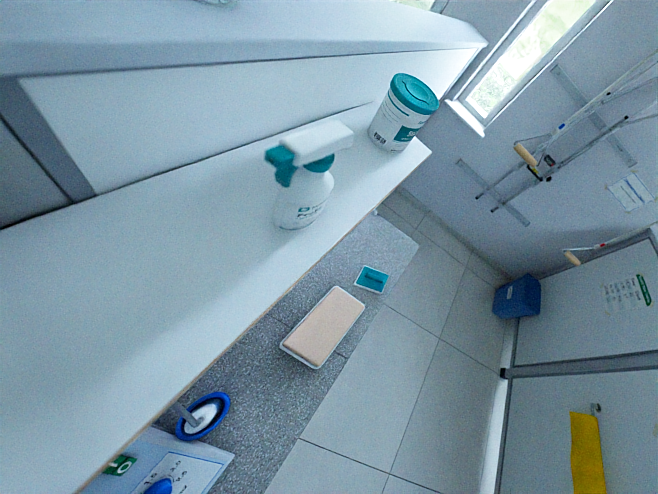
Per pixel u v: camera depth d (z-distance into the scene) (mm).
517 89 1341
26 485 139
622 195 1469
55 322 174
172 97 218
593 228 1678
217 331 228
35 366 160
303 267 308
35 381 157
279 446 437
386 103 455
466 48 952
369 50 402
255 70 270
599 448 929
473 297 1863
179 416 383
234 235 277
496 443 1364
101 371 176
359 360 1150
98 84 170
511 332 1927
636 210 1509
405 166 551
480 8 1089
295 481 822
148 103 205
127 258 214
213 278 246
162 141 240
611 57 1077
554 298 1769
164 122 229
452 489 1109
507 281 2245
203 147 288
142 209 236
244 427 422
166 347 203
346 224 381
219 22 211
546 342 1547
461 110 1414
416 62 652
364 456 975
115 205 225
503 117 1369
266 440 431
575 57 1112
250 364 470
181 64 203
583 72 1140
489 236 1991
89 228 207
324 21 325
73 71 153
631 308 1289
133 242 221
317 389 516
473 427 1330
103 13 153
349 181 428
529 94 1261
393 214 1779
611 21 1002
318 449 901
